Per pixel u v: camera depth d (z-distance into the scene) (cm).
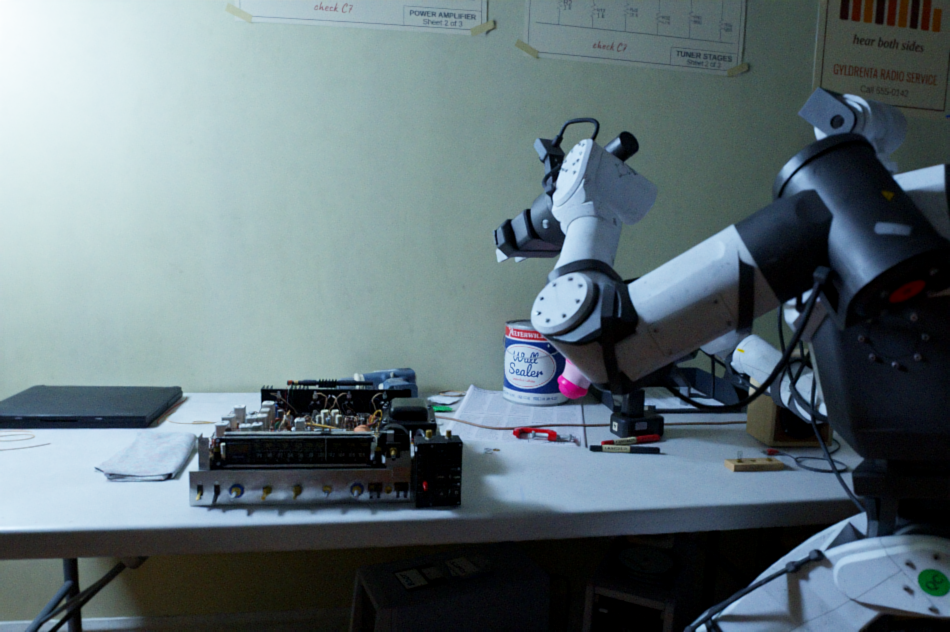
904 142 186.0
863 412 70.5
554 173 93.6
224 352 163.0
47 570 162.8
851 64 180.0
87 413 130.3
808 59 177.9
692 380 180.6
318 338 166.3
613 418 137.0
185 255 158.5
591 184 81.8
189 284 159.5
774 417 130.7
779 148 179.9
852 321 58.8
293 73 157.1
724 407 66.1
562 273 76.3
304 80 157.7
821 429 132.0
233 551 91.2
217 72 154.3
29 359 155.7
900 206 54.2
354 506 97.7
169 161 155.1
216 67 154.1
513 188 169.4
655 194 87.5
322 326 166.1
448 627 135.7
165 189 155.8
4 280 152.5
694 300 61.9
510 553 153.9
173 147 154.9
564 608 185.8
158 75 152.3
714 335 63.7
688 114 174.4
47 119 149.6
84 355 157.7
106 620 166.2
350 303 166.5
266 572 172.0
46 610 140.2
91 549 87.9
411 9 159.4
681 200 177.2
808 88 179.0
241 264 160.9
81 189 152.8
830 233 56.7
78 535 87.4
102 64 150.0
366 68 159.7
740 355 114.2
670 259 178.9
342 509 96.5
